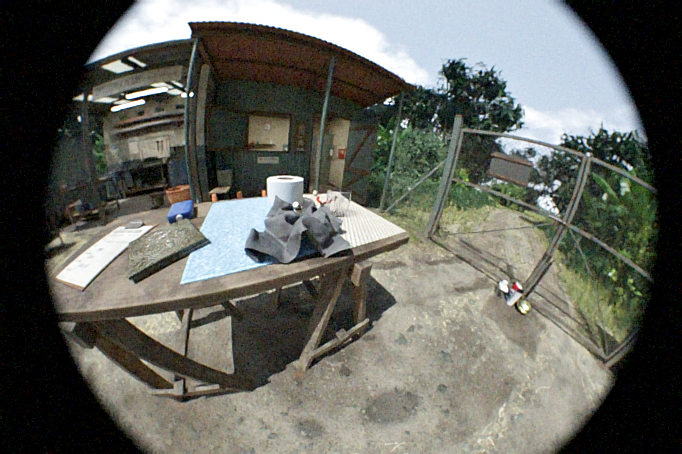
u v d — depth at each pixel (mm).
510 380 418
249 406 349
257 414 328
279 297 886
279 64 1556
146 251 171
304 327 849
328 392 512
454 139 1685
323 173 5062
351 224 512
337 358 696
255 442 205
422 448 232
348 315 989
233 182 2411
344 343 791
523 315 893
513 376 433
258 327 766
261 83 1987
